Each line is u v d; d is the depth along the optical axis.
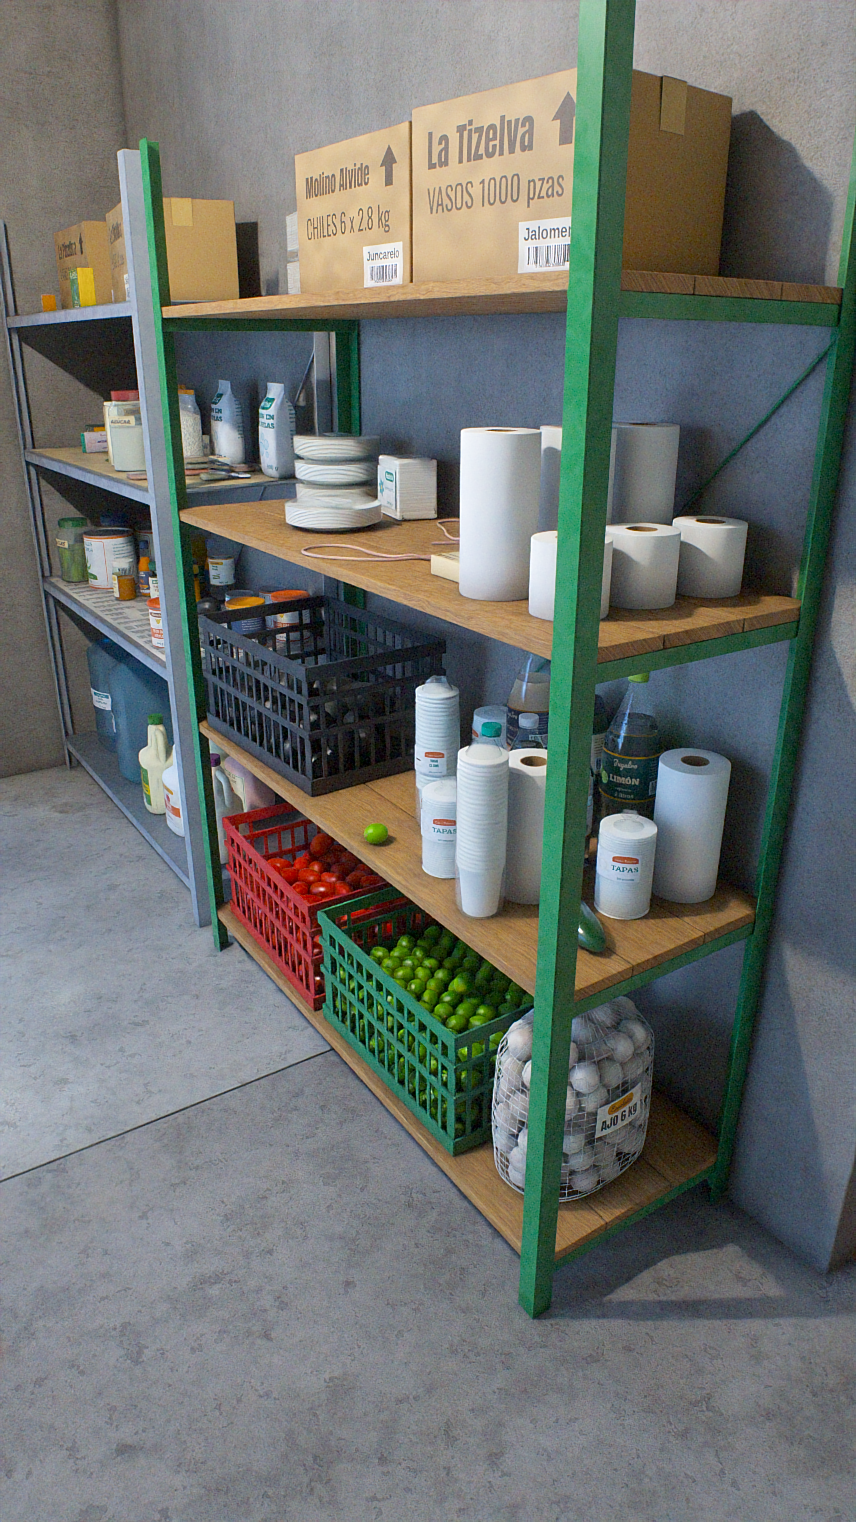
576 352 1.017
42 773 3.561
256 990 2.372
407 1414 1.414
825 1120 1.557
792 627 1.350
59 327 3.143
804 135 1.222
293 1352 1.504
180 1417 1.404
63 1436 1.373
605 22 0.888
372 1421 1.404
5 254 2.959
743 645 1.302
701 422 1.464
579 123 0.942
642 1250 1.683
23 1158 1.866
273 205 2.377
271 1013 2.290
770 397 1.355
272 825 2.917
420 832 1.776
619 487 1.448
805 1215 1.637
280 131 2.275
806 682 1.404
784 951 1.555
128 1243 1.689
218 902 2.509
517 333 1.756
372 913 2.098
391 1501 1.299
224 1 2.360
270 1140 1.921
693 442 1.485
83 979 2.405
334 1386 1.453
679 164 1.227
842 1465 1.337
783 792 1.462
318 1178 1.832
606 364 1.019
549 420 1.738
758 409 1.376
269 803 2.940
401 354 2.068
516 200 1.254
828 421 1.247
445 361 1.948
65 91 2.925
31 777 3.528
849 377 1.242
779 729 1.462
